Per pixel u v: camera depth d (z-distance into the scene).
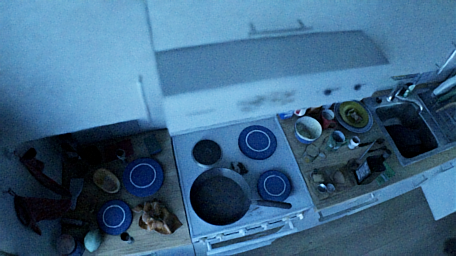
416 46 0.807
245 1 0.558
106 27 0.533
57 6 0.461
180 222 1.165
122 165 1.322
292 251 1.918
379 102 1.542
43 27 0.487
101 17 0.510
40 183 1.044
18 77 0.567
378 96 1.588
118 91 0.698
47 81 0.604
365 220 2.029
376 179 1.261
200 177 1.249
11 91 0.593
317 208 1.197
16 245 0.759
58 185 1.006
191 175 1.307
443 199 1.880
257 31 0.587
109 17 0.515
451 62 0.948
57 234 1.085
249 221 1.180
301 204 1.220
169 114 0.592
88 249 1.050
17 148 0.910
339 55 0.630
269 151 1.357
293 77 0.582
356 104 1.516
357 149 1.373
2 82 0.562
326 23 0.653
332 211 1.557
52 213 0.988
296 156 1.352
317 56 0.624
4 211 0.744
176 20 0.563
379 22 0.681
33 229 0.870
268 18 0.609
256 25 0.620
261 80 0.574
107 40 0.560
